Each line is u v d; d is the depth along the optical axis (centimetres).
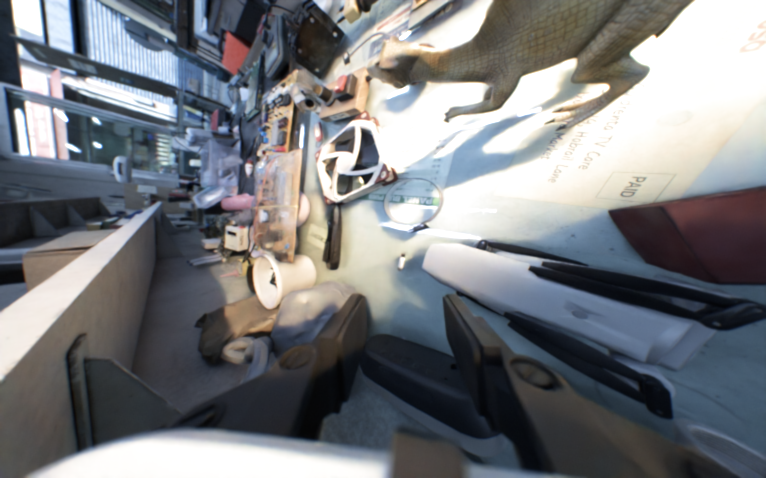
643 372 8.7
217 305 40.1
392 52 10.1
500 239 16.8
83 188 269.5
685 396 10.8
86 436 10.7
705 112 10.3
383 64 10.6
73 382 9.9
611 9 7.0
